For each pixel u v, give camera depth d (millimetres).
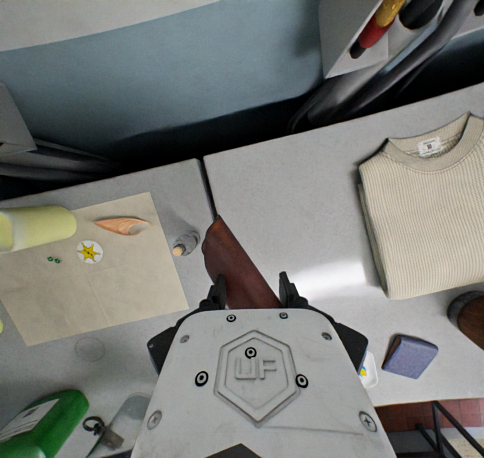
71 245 421
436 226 366
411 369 465
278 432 66
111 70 287
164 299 446
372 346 468
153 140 583
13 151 292
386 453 63
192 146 727
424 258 367
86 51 251
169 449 65
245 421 69
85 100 340
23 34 222
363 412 72
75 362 484
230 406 74
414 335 460
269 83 412
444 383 486
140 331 465
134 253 423
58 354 479
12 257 427
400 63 286
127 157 689
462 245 363
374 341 465
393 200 363
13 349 476
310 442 64
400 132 369
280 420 69
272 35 288
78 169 483
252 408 72
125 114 408
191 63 305
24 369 488
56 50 244
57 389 500
